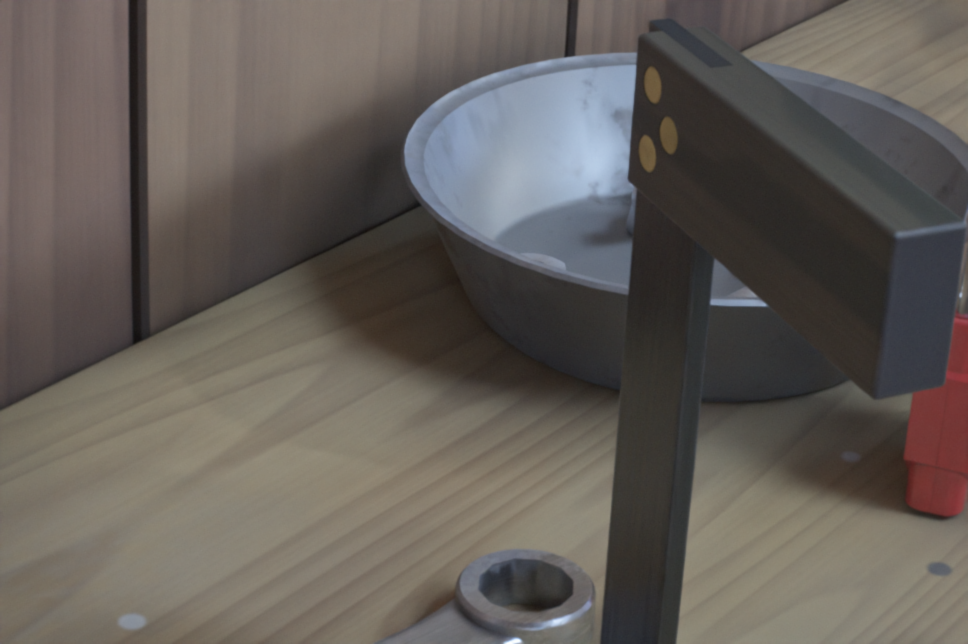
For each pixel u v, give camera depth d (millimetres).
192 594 519
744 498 566
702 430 592
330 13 640
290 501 554
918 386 355
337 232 672
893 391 353
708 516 558
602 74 696
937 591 535
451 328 630
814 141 367
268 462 568
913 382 354
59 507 545
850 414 602
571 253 665
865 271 349
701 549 546
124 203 600
